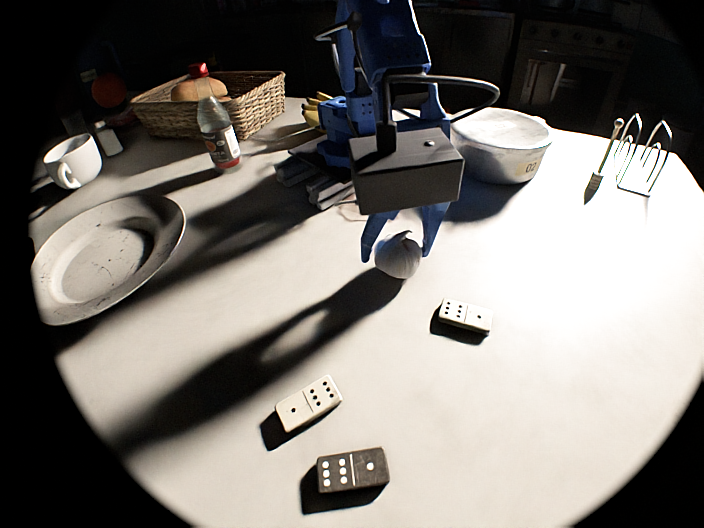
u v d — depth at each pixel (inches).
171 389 9.25
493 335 10.76
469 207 16.50
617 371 9.44
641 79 73.98
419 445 8.17
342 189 17.09
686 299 11.41
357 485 7.19
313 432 8.46
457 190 7.63
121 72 30.30
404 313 11.54
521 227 15.19
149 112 22.62
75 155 17.58
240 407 8.94
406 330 11.00
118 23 79.78
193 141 23.88
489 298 11.99
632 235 14.58
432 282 12.65
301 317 11.46
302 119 26.53
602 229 14.98
